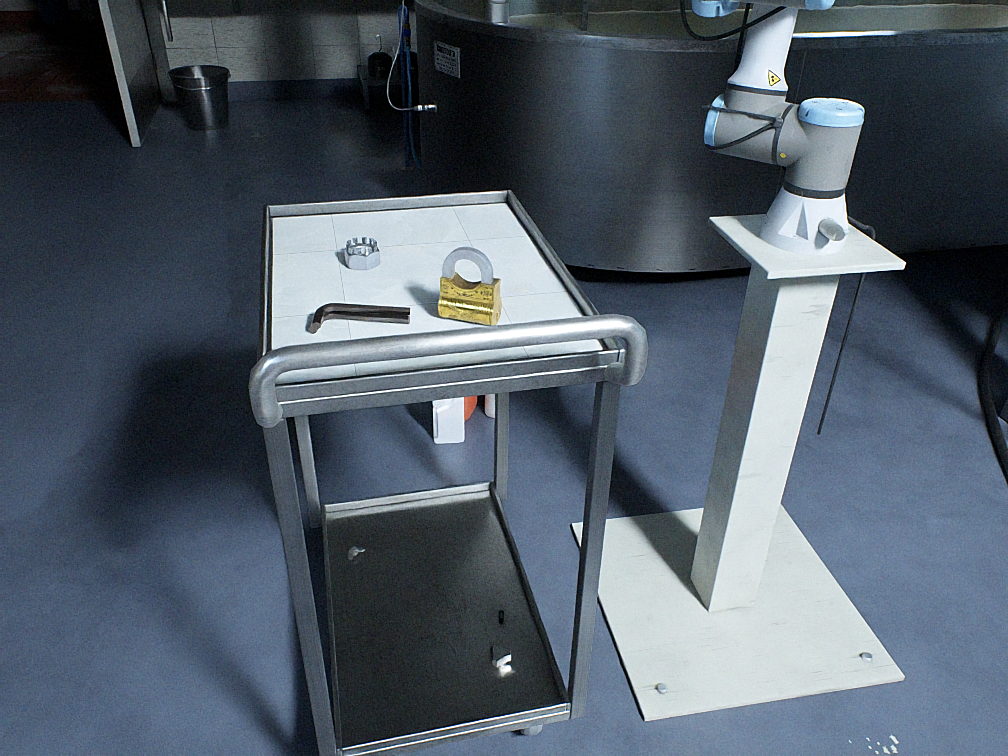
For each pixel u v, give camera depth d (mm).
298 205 1336
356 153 4294
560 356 934
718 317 2786
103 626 1620
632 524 1878
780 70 1202
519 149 2672
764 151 1219
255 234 3335
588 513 1085
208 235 3316
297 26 5029
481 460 2091
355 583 1526
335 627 1438
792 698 1506
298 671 1536
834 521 1918
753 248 1245
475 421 2238
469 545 1616
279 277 1138
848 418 2282
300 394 879
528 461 2091
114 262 3077
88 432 2165
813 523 1911
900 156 2707
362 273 1154
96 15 7630
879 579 1764
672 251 2714
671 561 1780
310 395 883
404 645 1407
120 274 2990
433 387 914
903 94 2588
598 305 2847
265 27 4992
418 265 1180
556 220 2730
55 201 3608
